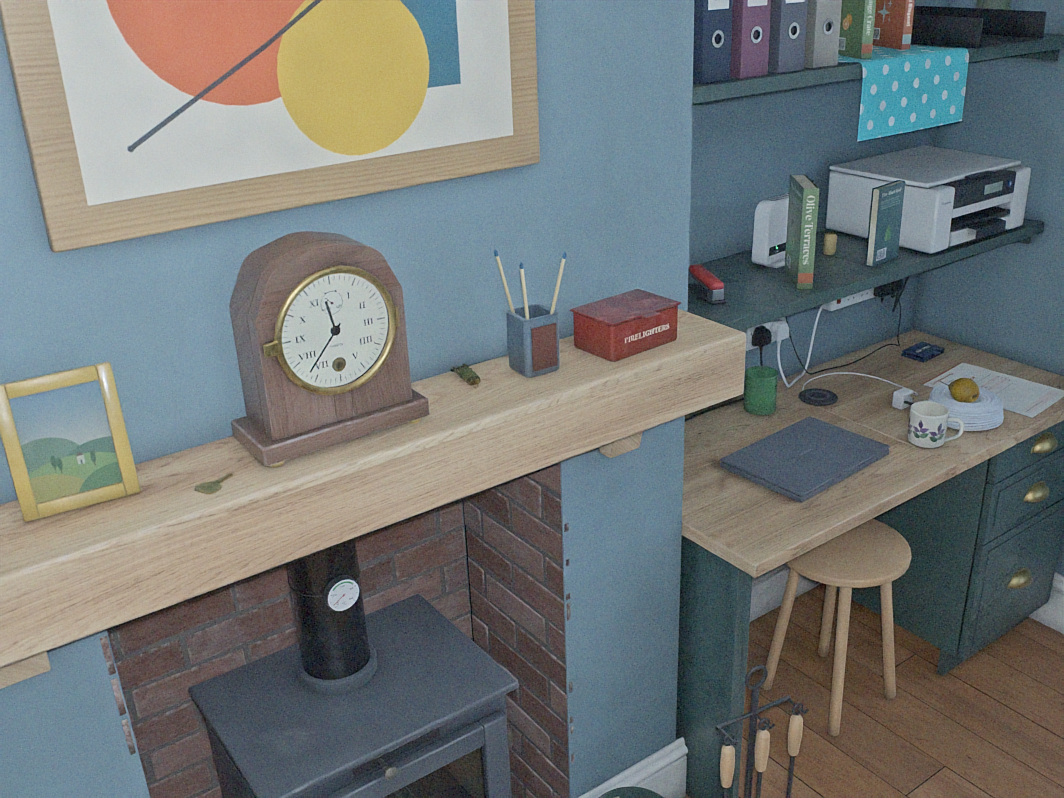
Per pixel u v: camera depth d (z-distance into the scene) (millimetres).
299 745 1767
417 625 2067
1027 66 2582
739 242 2518
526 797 2386
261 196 1364
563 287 1745
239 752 1756
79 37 1176
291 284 1310
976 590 2615
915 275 2996
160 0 1215
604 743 2207
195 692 1902
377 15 1378
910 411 2384
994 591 2673
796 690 2746
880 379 2744
